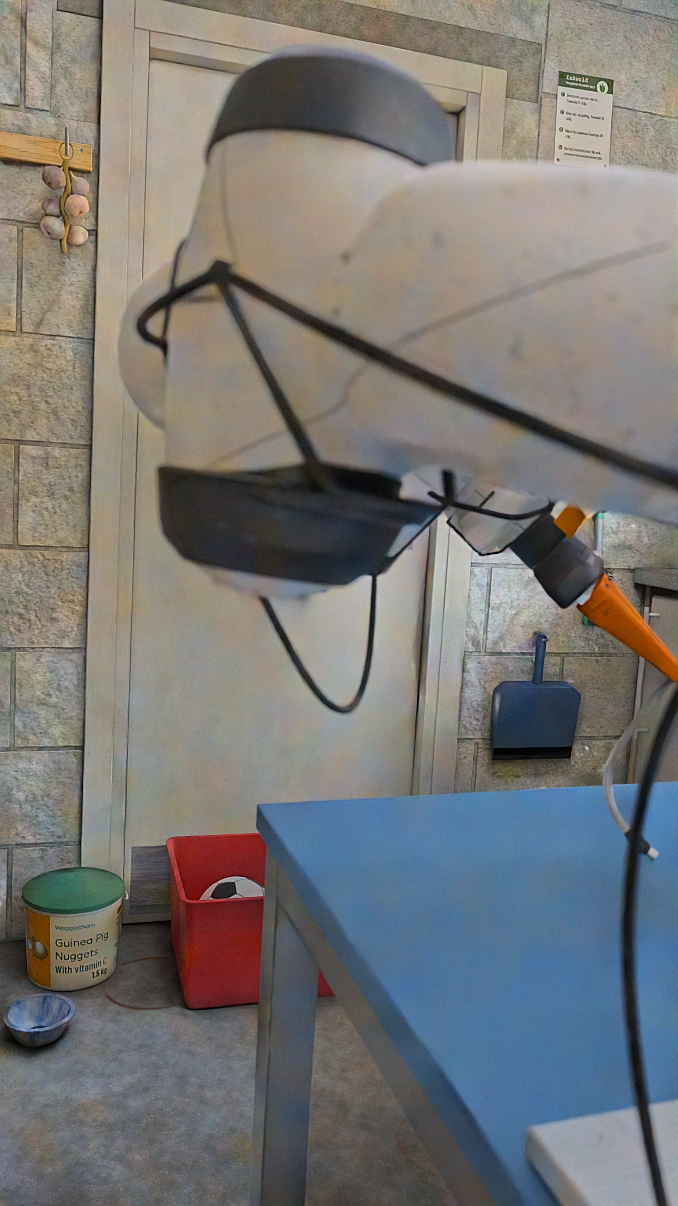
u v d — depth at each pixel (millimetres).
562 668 2420
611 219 265
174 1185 1409
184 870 2169
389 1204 1396
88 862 2125
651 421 272
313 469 325
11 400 1968
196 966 1863
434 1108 551
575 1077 522
